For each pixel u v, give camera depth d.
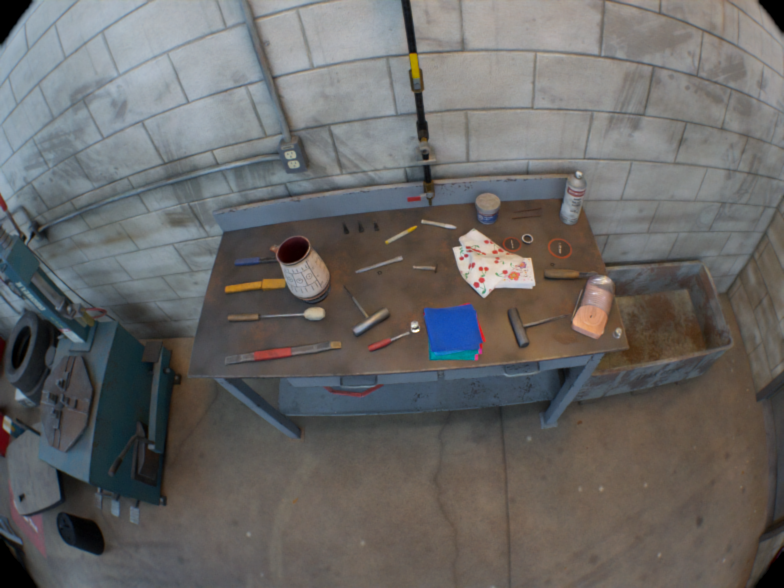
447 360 1.077
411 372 1.075
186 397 2.068
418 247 1.295
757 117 0.902
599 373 1.443
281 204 1.362
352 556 1.535
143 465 1.496
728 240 1.539
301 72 1.003
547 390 1.643
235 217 1.402
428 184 1.272
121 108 0.992
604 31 0.836
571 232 1.255
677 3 0.662
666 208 1.407
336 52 0.955
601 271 1.160
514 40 0.911
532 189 1.311
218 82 0.992
